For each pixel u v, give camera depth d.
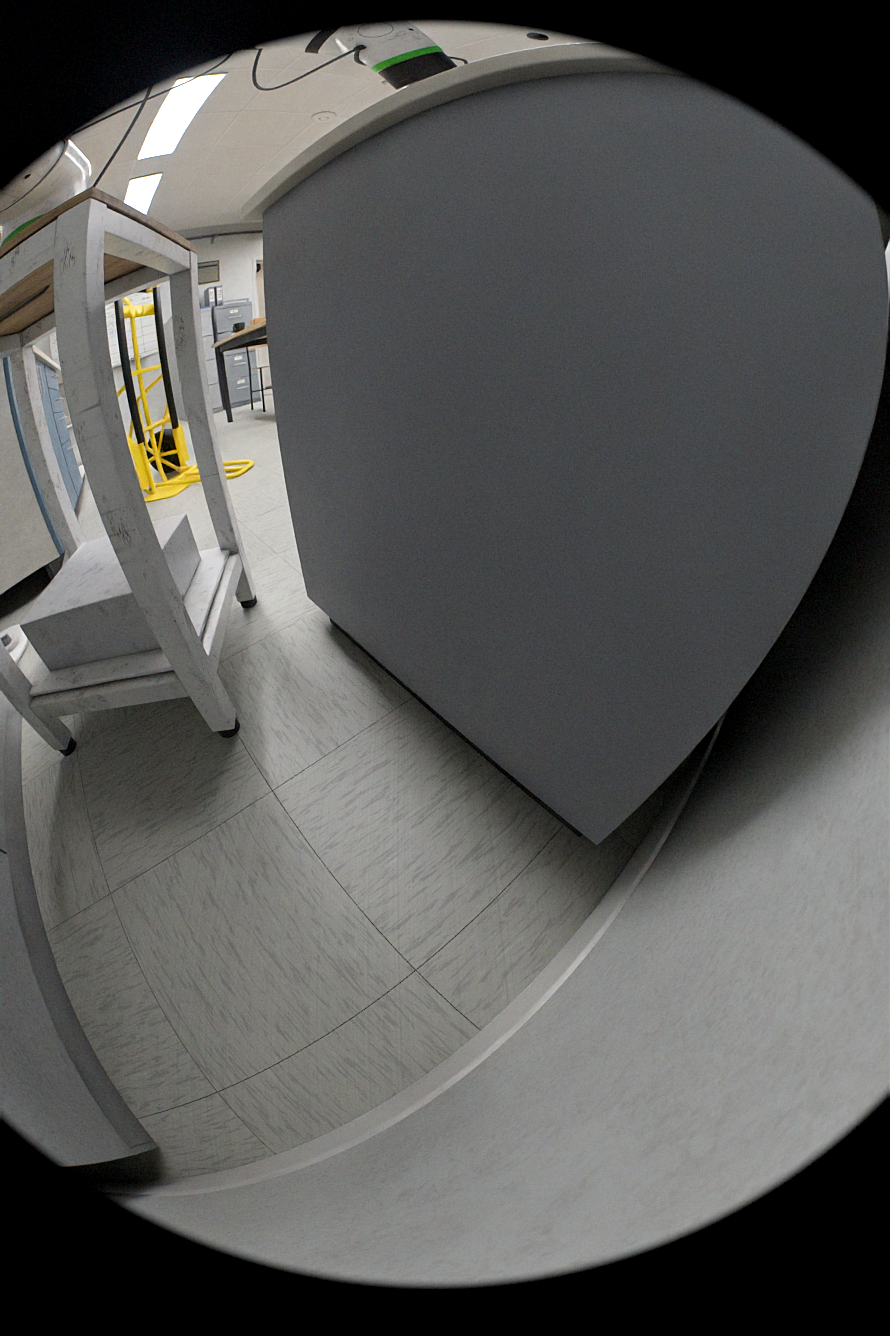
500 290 0.176
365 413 0.337
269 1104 0.188
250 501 1.231
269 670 0.648
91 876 0.347
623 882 0.357
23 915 0.233
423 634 0.458
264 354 4.800
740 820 0.199
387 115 0.080
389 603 0.485
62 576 0.443
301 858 0.422
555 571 0.273
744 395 0.119
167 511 1.234
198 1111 0.152
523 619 0.322
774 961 0.070
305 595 0.809
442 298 0.206
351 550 0.494
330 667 0.658
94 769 0.471
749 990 0.070
